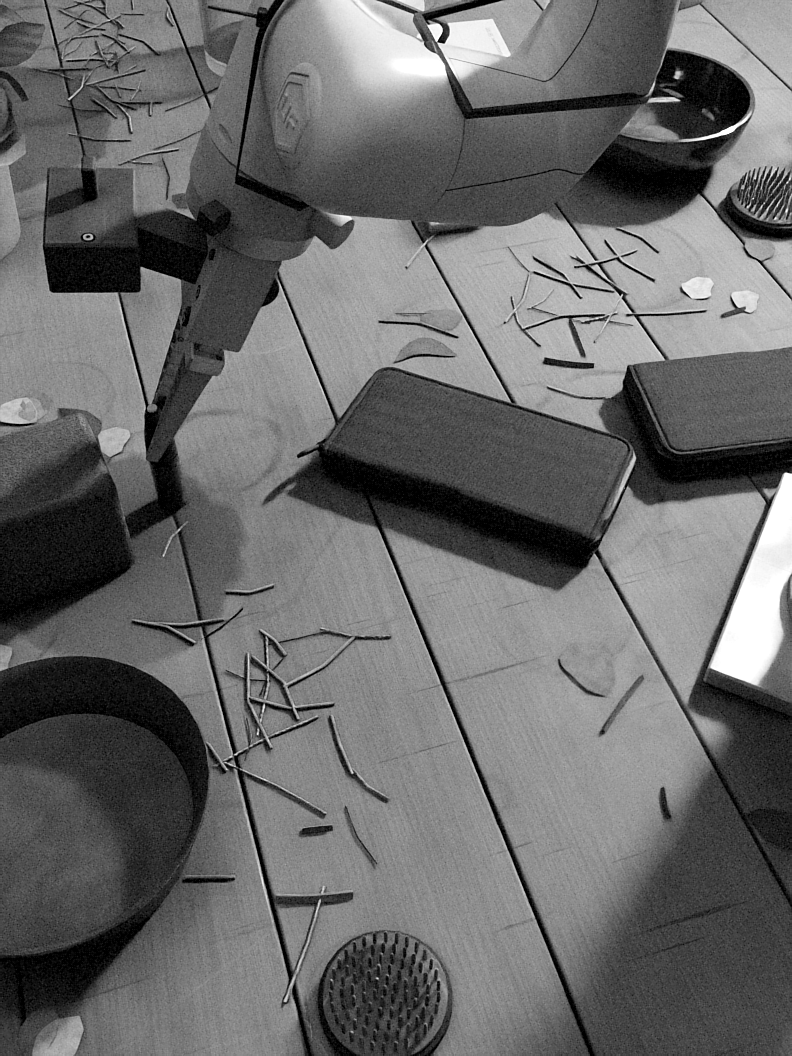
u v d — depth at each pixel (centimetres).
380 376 82.0
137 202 59.7
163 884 55.5
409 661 69.1
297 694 67.6
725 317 90.2
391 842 61.5
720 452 77.2
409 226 98.3
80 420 71.7
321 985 55.8
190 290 62.9
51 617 71.3
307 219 57.2
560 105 46.7
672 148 96.4
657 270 94.2
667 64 107.2
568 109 47.1
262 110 52.6
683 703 67.2
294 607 71.8
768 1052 54.5
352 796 63.3
